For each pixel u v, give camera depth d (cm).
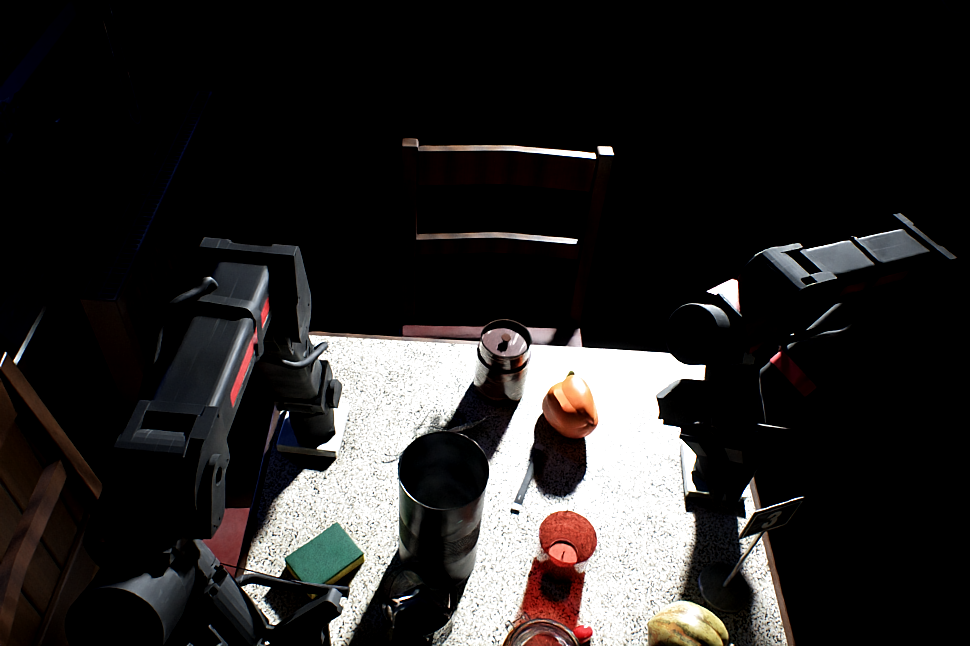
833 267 84.1
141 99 188.0
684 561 106.0
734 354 82.7
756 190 285.9
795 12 350.7
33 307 143.4
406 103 303.2
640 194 278.5
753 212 277.3
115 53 199.9
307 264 241.7
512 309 236.7
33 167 150.6
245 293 68.7
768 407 101.2
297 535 103.7
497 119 301.4
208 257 72.9
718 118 315.0
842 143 310.8
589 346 229.6
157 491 54.7
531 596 101.0
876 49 265.6
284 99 298.1
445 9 351.4
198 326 65.2
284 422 113.1
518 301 239.1
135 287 159.5
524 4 211.6
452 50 331.9
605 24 354.9
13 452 140.8
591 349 129.5
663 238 264.0
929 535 197.8
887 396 226.7
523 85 318.7
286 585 62.5
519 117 303.5
